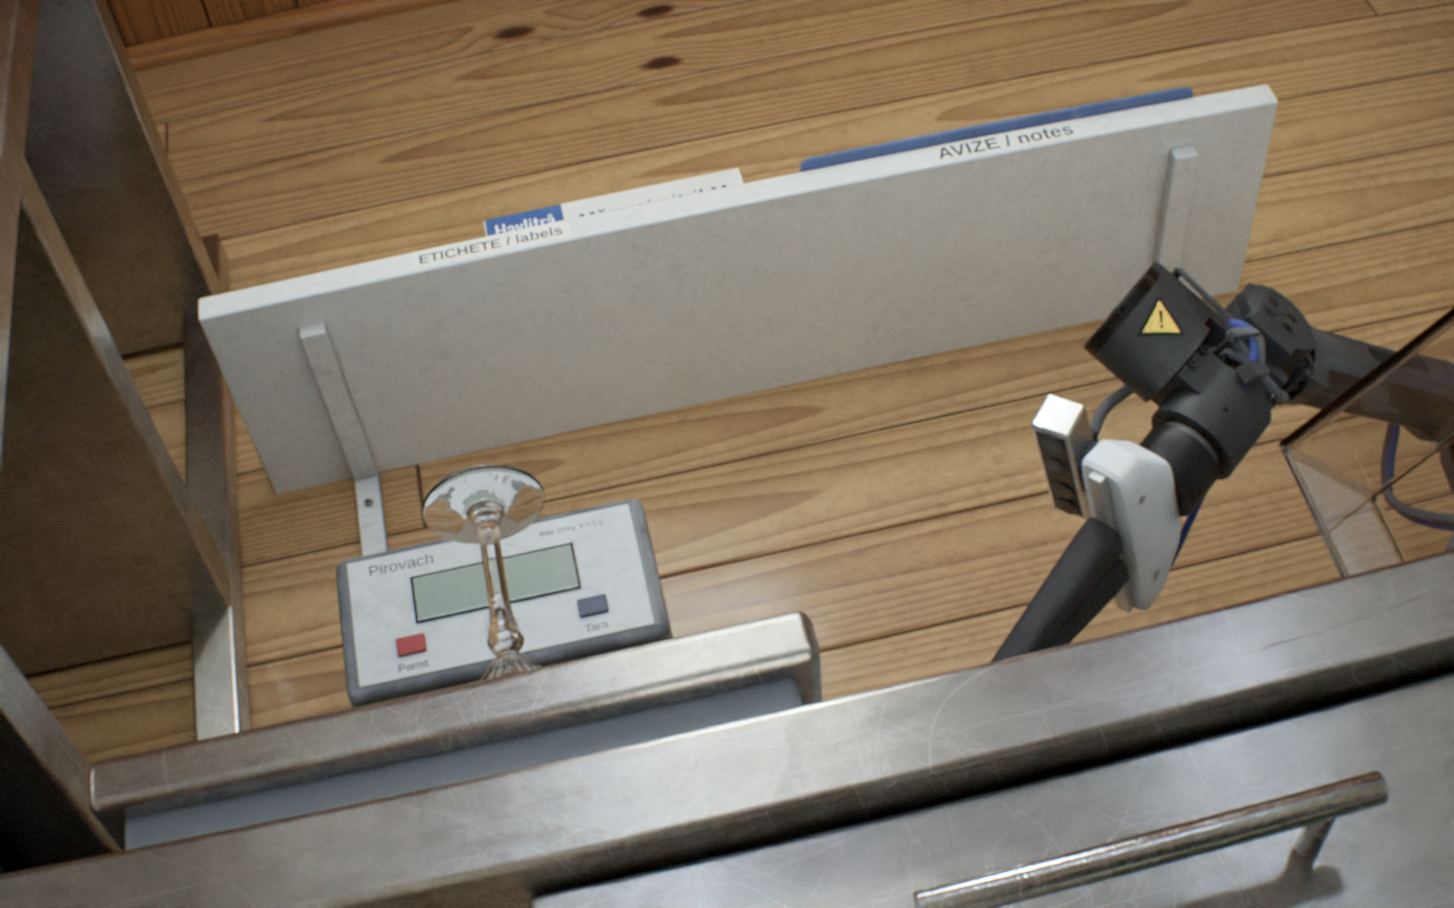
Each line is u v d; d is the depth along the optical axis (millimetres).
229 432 1463
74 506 1208
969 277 1429
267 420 1382
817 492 1416
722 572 1376
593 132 1694
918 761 627
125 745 1317
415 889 612
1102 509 981
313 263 1615
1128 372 1039
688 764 633
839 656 1323
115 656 1367
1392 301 1496
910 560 1370
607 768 634
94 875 620
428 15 1826
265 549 1421
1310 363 1084
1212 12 1744
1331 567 1336
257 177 1693
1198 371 1026
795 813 625
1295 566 1339
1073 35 1734
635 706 739
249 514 1444
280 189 1680
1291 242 1545
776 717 642
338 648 1361
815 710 643
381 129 1721
